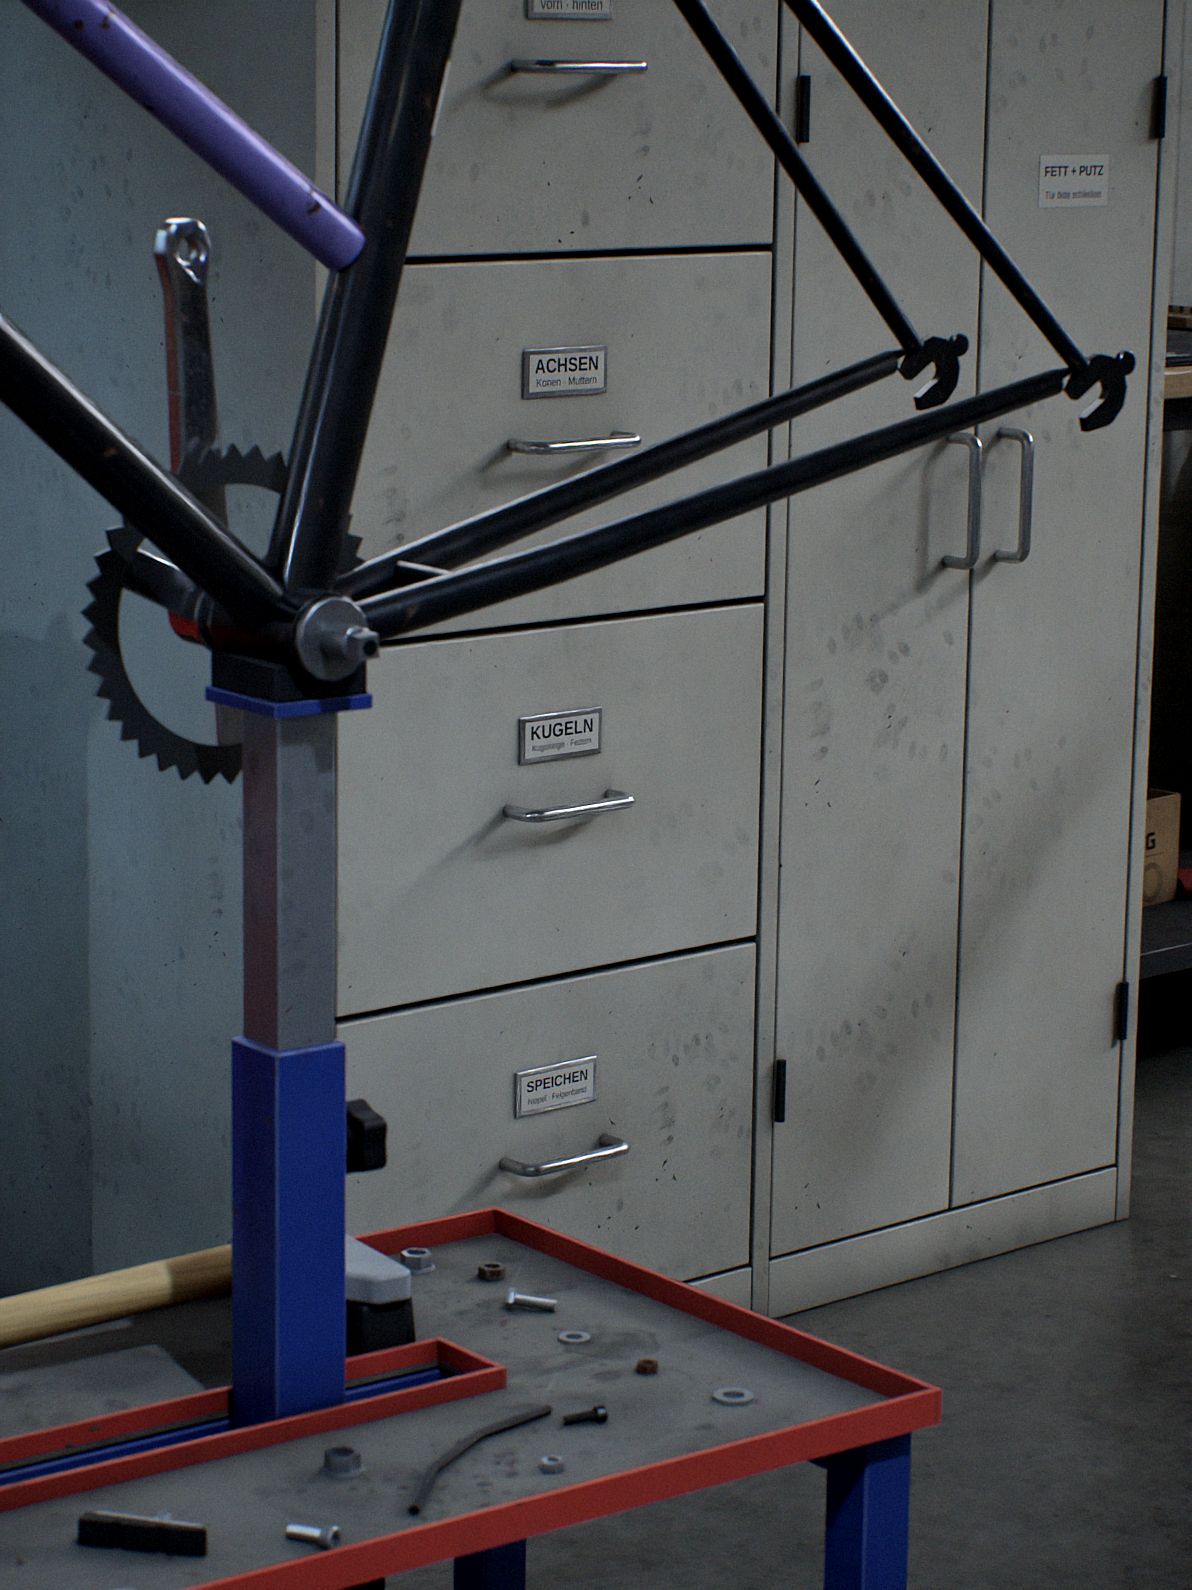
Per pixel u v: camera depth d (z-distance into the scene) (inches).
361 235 70.64
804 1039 148.25
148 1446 73.76
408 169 70.79
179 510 69.08
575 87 133.41
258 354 129.93
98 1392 75.64
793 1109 148.45
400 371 130.24
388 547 131.06
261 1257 73.17
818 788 146.65
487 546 75.55
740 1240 147.62
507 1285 82.39
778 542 143.19
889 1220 153.06
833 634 145.91
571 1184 141.29
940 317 147.11
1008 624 152.31
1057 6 148.74
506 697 135.60
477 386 132.56
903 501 147.31
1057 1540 128.24
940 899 152.15
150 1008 139.15
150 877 138.19
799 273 141.84
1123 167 152.66
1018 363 150.38
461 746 134.57
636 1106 142.87
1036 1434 137.83
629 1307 81.11
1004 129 147.85
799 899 146.89
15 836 144.35
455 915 135.58
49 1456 72.47
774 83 139.56
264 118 128.18
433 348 131.03
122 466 68.24
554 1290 82.12
